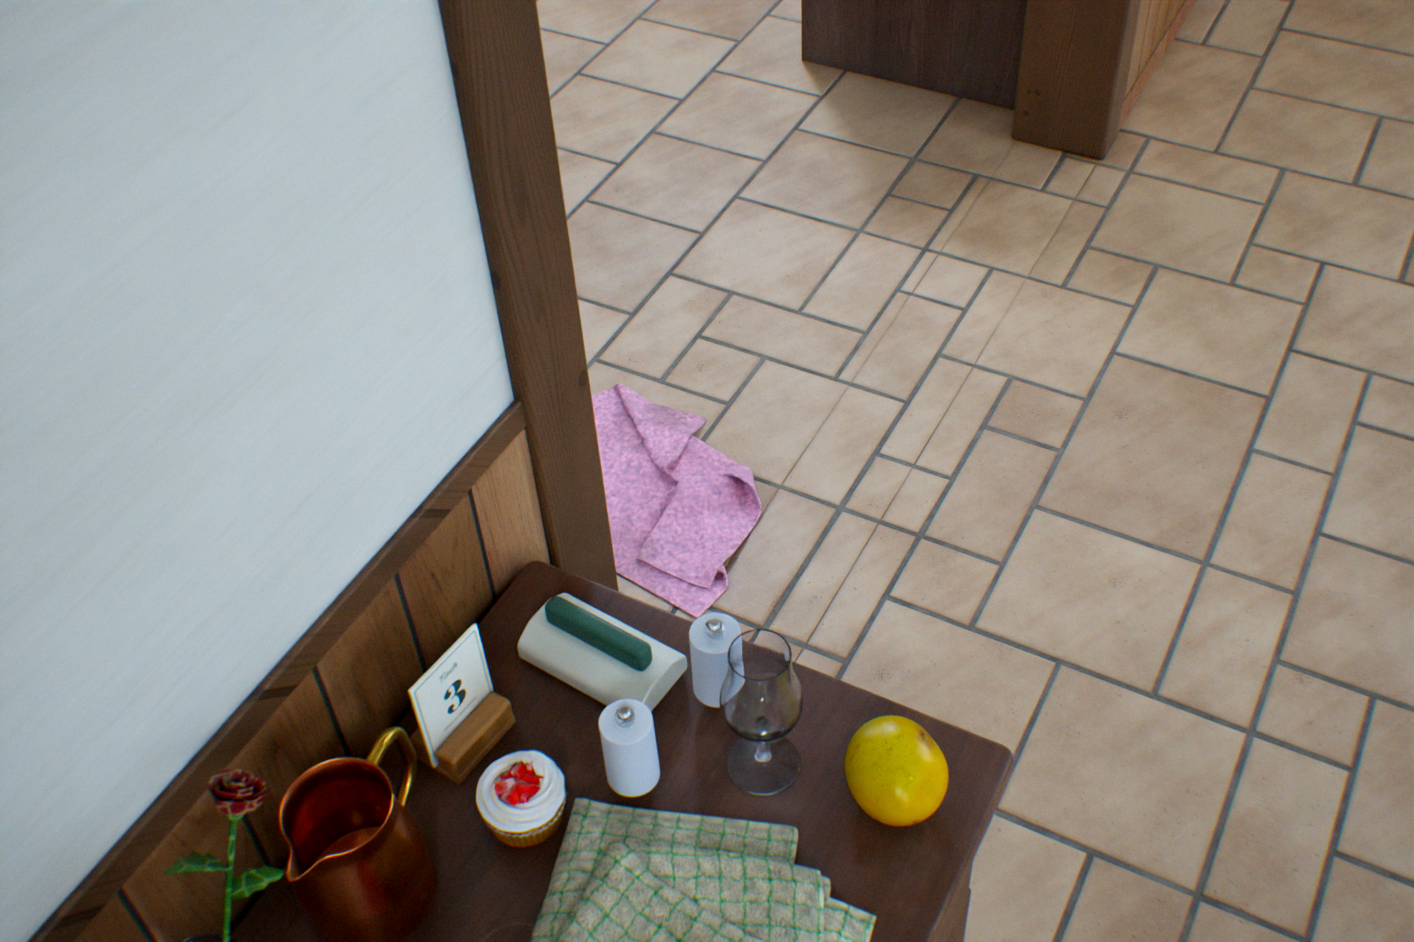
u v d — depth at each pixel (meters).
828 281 2.868
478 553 1.240
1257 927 1.896
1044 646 2.226
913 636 2.250
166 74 0.787
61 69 0.727
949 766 1.141
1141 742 2.100
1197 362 2.659
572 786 1.143
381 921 1.028
